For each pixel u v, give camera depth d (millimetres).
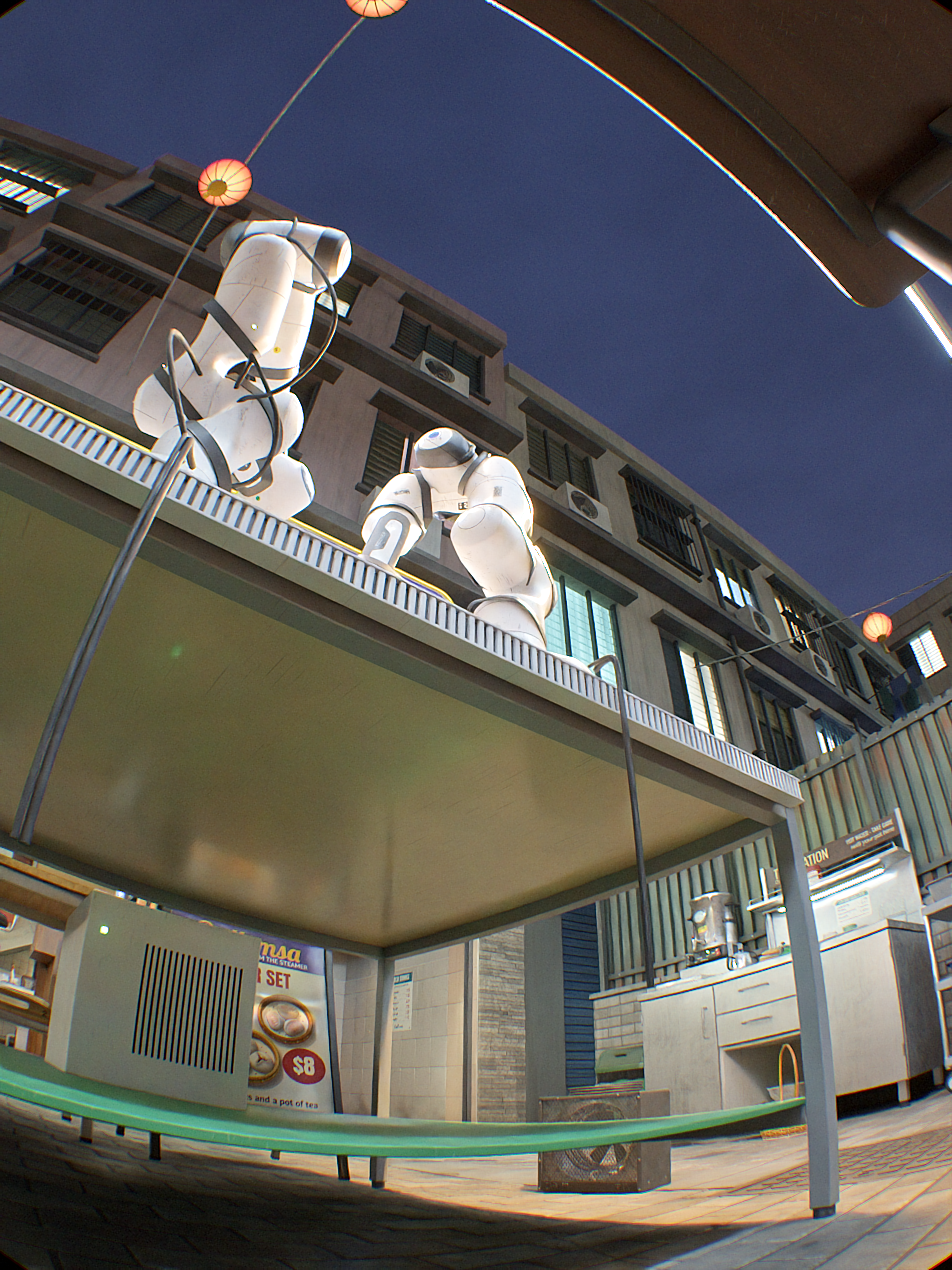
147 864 1414
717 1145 2135
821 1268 410
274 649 791
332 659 804
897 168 320
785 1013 2523
